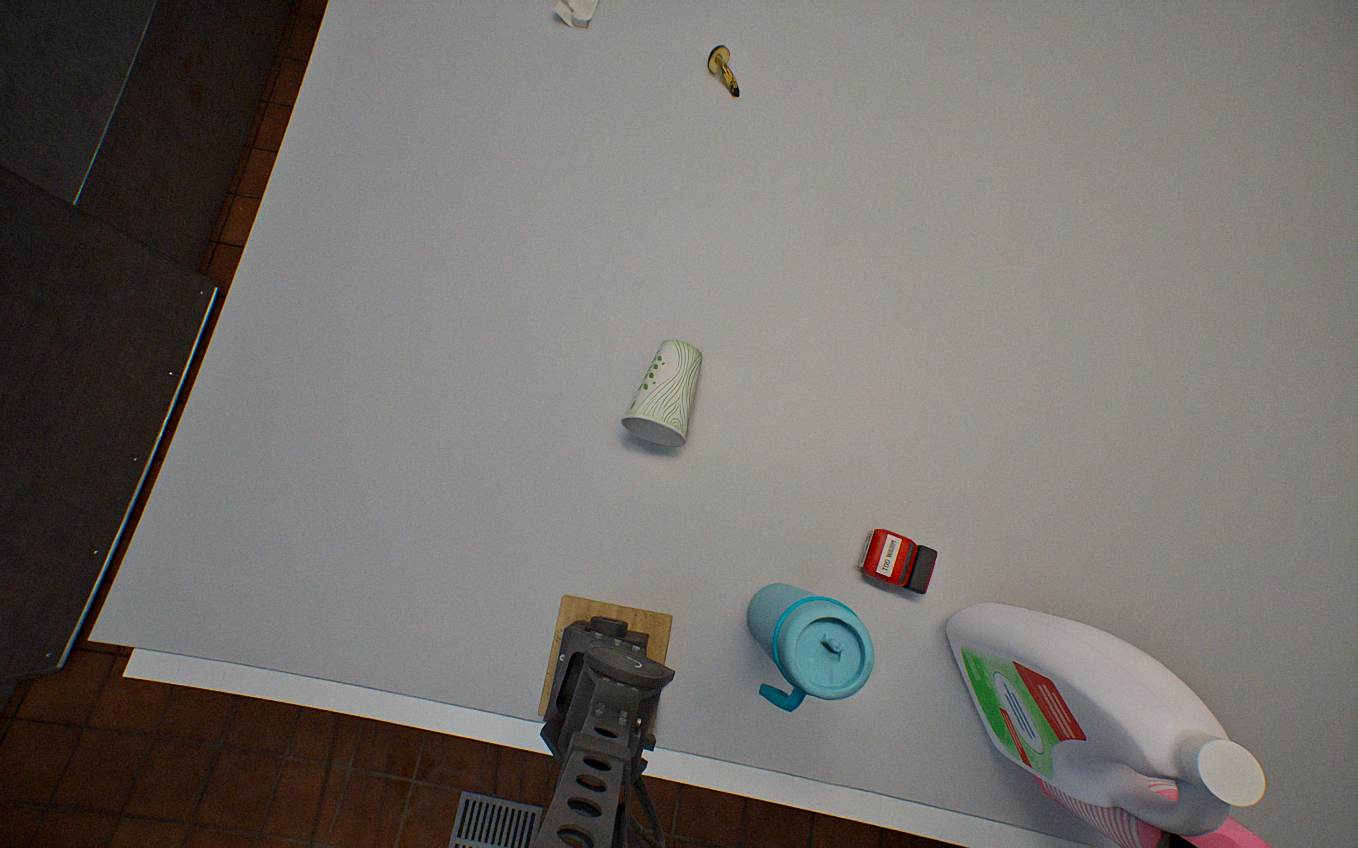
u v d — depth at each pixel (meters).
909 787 0.606
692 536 0.664
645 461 0.683
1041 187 0.748
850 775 0.609
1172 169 0.749
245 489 0.685
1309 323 0.703
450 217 0.755
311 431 0.698
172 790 1.353
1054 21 0.798
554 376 0.707
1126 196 0.743
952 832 0.600
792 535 0.662
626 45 0.806
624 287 0.730
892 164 0.759
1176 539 0.654
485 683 0.635
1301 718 0.616
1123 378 0.693
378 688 0.636
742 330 0.715
